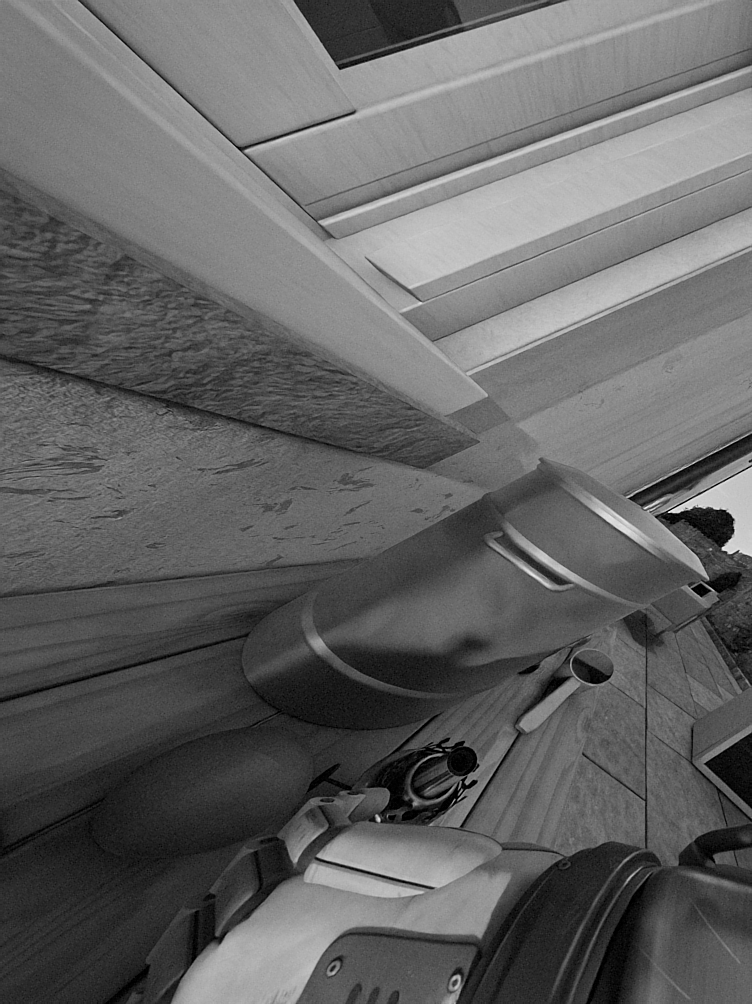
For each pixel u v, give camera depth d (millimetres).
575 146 254
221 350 135
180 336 124
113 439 181
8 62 72
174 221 104
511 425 387
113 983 120
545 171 254
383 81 190
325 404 185
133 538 255
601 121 249
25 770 146
